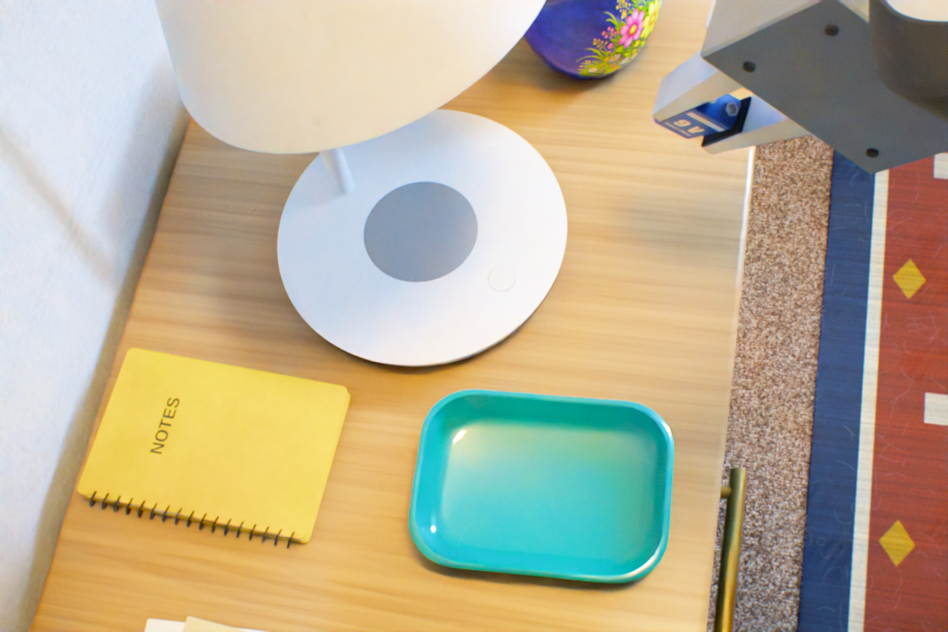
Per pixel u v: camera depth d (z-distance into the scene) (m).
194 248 0.851
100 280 0.825
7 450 0.735
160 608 0.750
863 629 1.474
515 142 0.840
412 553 0.749
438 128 0.851
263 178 0.869
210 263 0.845
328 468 0.774
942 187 1.701
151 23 0.853
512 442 0.766
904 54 0.379
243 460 0.771
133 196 0.858
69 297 0.786
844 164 1.731
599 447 0.759
